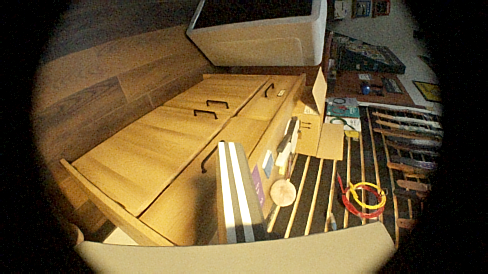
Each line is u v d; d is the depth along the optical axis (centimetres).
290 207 84.1
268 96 92.5
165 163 58.9
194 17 124.3
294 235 72.5
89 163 64.0
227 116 80.4
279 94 92.6
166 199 46.3
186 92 115.5
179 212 42.5
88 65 74.6
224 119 78.5
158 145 68.4
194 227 38.7
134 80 96.4
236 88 109.0
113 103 87.9
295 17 87.9
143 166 58.9
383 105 151.0
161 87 113.2
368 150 106.6
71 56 67.5
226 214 6.3
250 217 6.3
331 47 171.4
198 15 124.1
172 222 40.3
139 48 95.9
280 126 70.6
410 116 127.9
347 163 101.1
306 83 179.4
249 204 6.8
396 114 134.2
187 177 52.2
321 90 91.4
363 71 228.9
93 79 77.6
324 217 76.8
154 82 108.2
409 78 193.0
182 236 37.2
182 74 127.4
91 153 69.8
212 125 75.5
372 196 79.9
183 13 119.2
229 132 69.2
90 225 81.3
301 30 90.2
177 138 70.8
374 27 330.8
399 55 278.1
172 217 41.5
